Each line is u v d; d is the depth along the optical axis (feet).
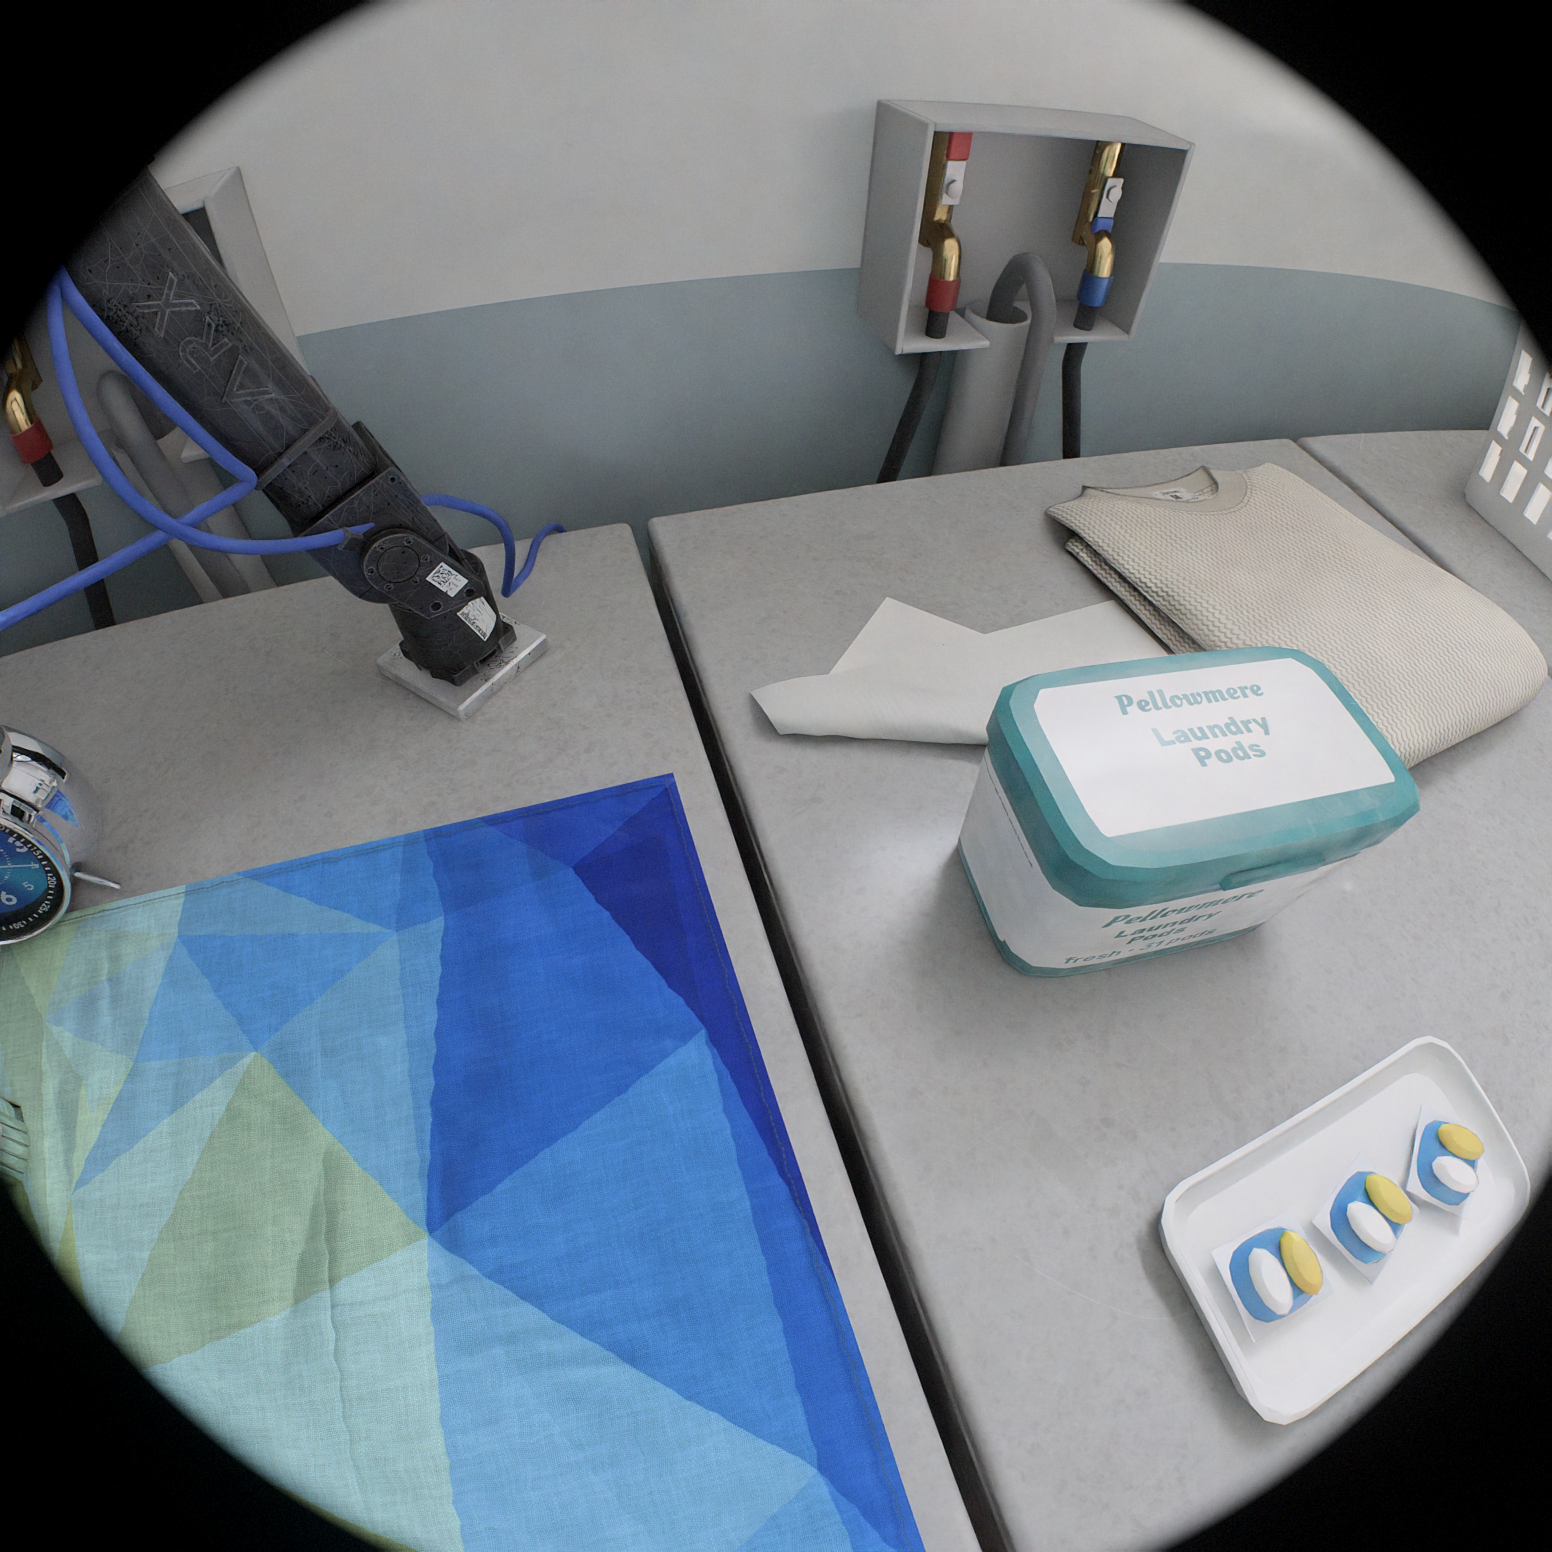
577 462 2.248
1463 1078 1.091
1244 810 0.974
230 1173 1.005
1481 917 1.328
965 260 2.073
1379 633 1.567
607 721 1.550
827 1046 1.214
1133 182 1.908
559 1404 0.868
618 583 1.812
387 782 1.440
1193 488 2.151
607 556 1.873
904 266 1.797
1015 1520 0.799
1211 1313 0.897
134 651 1.638
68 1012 1.124
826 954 1.260
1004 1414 0.876
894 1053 1.165
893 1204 1.042
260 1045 1.122
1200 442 2.935
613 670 1.638
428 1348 0.895
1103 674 1.116
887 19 1.540
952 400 2.294
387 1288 0.935
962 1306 0.956
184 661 1.621
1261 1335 0.888
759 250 1.918
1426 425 3.233
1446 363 2.930
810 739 1.539
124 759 1.449
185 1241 0.940
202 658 1.628
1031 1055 1.168
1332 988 1.241
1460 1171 0.966
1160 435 2.846
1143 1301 0.957
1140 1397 0.883
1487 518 2.218
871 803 1.448
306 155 1.423
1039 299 1.928
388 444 2.019
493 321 1.858
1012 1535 0.795
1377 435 2.517
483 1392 0.870
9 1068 1.050
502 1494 0.797
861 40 1.569
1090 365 2.502
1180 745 1.038
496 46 1.382
